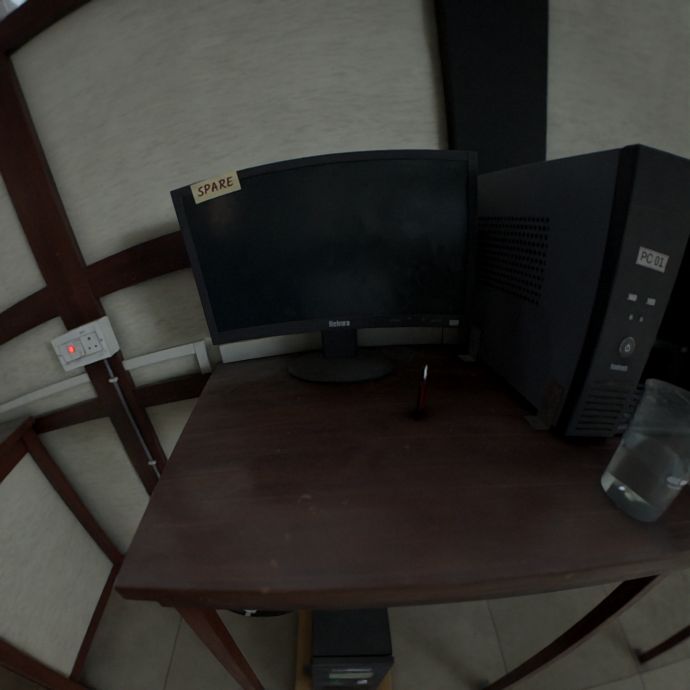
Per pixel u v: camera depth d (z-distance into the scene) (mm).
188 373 744
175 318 641
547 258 211
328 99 271
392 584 228
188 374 746
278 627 1118
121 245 519
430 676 855
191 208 343
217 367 648
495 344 385
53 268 535
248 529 302
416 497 280
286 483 335
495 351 390
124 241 513
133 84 263
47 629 914
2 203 421
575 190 128
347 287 395
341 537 271
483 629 896
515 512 238
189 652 1122
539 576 194
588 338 195
